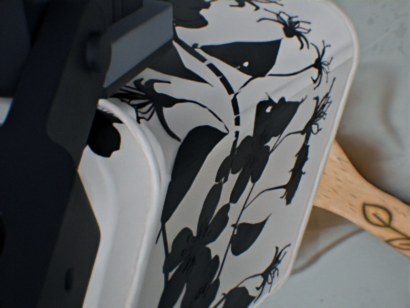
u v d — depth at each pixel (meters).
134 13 0.155
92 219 0.112
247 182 0.194
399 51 0.337
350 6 0.321
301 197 0.236
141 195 0.150
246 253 0.214
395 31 0.330
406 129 0.364
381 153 0.372
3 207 0.104
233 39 0.193
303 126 0.214
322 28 0.217
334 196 0.372
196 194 0.172
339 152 0.358
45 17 0.119
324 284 0.426
